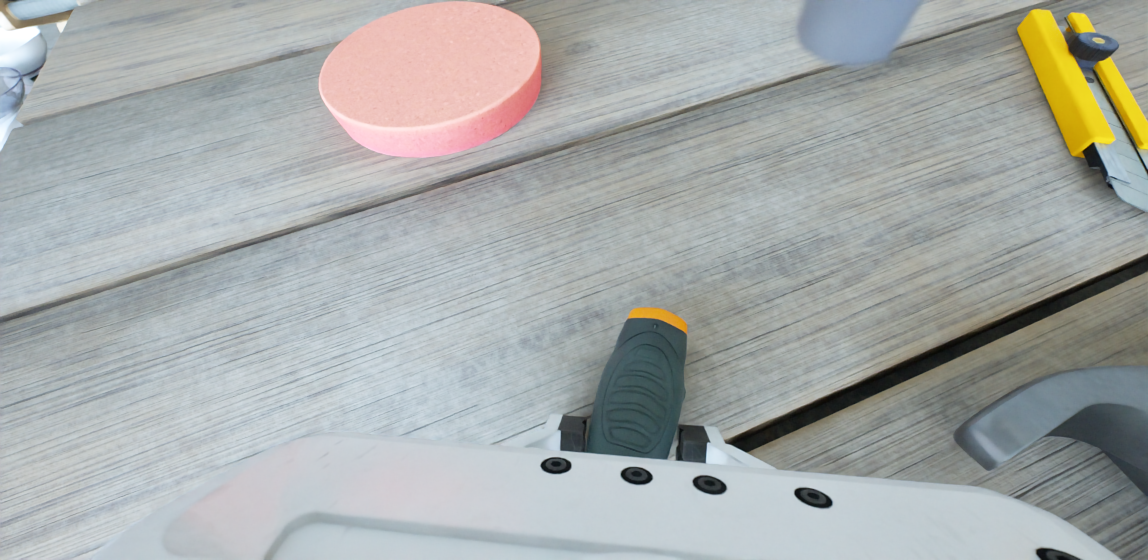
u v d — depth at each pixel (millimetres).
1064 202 231
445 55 293
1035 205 231
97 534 168
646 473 111
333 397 193
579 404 186
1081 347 190
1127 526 154
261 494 95
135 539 73
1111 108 252
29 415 195
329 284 225
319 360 203
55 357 210
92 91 335
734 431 178
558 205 247
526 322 208
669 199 245
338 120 275
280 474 104
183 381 200
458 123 258
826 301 207
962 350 230
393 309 216
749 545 87
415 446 122
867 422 178
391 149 272
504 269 225
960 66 297
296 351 206
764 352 194
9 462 184
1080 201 231
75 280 238
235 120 308
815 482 110
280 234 255
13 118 1209
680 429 163
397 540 88
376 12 379
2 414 196
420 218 247
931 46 311
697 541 88
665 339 167
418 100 268
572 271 222
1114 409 145
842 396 220
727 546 86
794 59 314
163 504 173
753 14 349
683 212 240
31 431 191
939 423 176
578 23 354
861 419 178
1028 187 238
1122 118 246
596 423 157
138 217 261
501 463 114
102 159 292
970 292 205
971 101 278
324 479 104
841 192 242
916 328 197
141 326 217
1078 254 214
